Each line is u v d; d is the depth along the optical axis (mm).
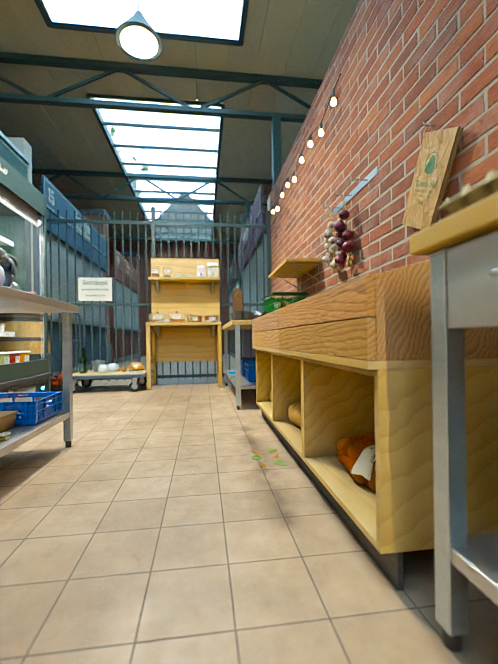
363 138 1941
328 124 2469
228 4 3615
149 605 740
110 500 1228
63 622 699
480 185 518
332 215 2415
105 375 3717
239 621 695
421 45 1424
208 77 4511
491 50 1083
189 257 12474
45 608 736
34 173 7022
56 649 638
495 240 502
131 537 996
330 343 986
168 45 4096
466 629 617
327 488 1095
